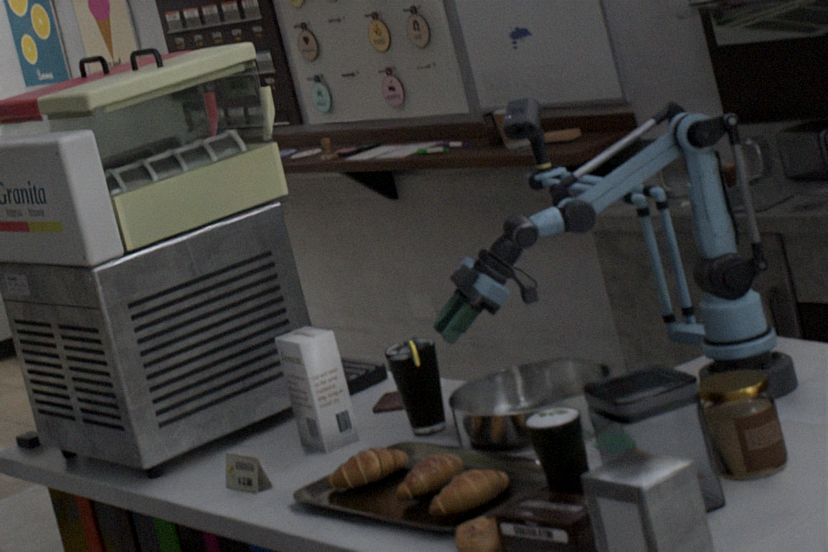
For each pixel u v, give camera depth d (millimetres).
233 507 3003
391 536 2691
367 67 6168
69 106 3294
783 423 2744
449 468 2808
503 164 5346
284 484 3054
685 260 4404
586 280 5556
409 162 5713
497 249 3104
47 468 3512
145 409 3238
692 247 4375
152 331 3258
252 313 3366
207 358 3310
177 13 7075
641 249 4518
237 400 3334
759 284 4228
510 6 5514
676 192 4582
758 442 2541
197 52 3511
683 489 2273
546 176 3523
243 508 2985
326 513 2861
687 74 5022
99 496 3345
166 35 7190
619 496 2279
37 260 3383
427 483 2792
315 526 2815
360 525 2769
